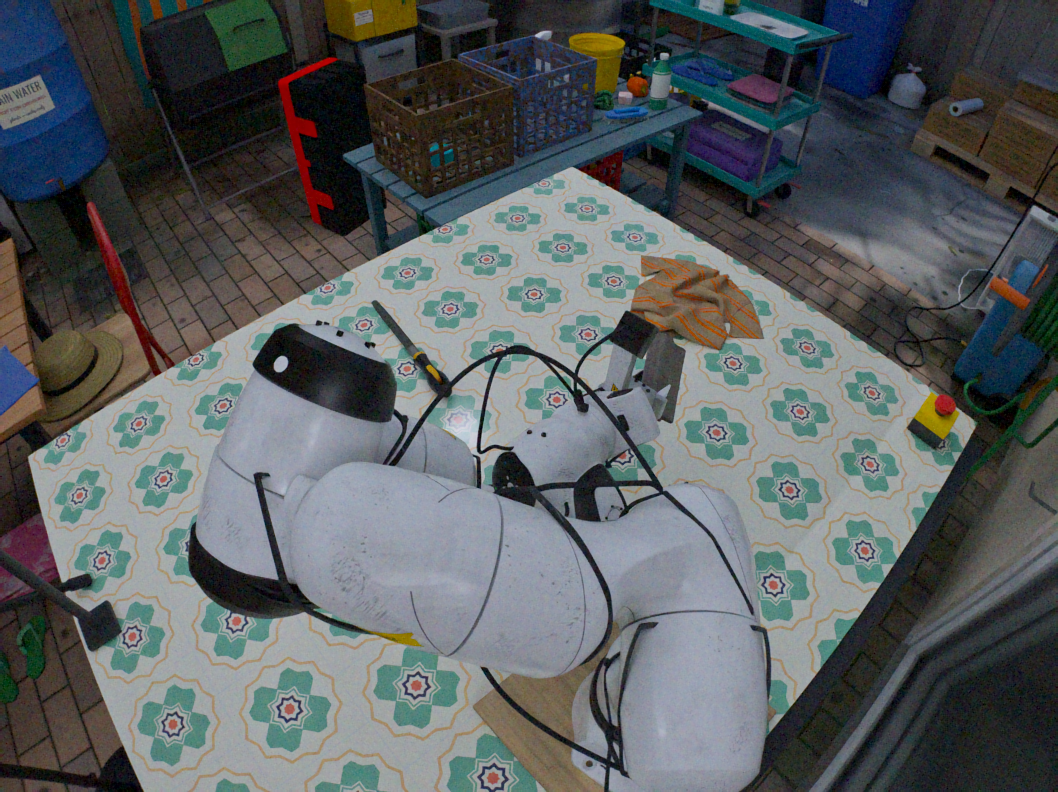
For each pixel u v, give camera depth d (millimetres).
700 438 993
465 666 753
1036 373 2086
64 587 752
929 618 1366
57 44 1918
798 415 1025
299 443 367
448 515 337
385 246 2254
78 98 2102
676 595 409
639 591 397
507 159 1849
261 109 3223
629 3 4636
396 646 768
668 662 386
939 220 2795
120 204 2520
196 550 375
